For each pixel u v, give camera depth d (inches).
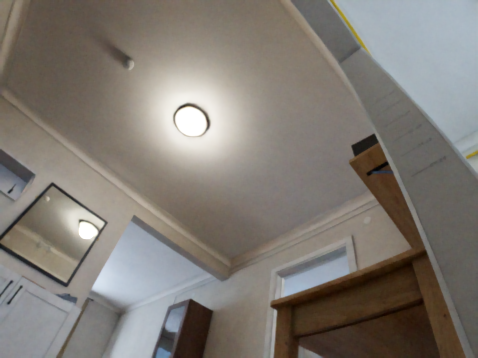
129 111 98.49
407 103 34.54
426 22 67.29
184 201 125.53
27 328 62.01
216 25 76.25
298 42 76.71
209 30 77.39
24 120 99.53
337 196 112.46
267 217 125.43
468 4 62.49
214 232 137.08
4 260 74.41
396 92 38.05
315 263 112.81
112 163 116.17
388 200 57.23
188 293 165.74
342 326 30.99
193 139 103.36
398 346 33.70
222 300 136.59
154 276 175.46
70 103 98.70
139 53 83.92
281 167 106.70
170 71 87.04
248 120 95.55
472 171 21.61
